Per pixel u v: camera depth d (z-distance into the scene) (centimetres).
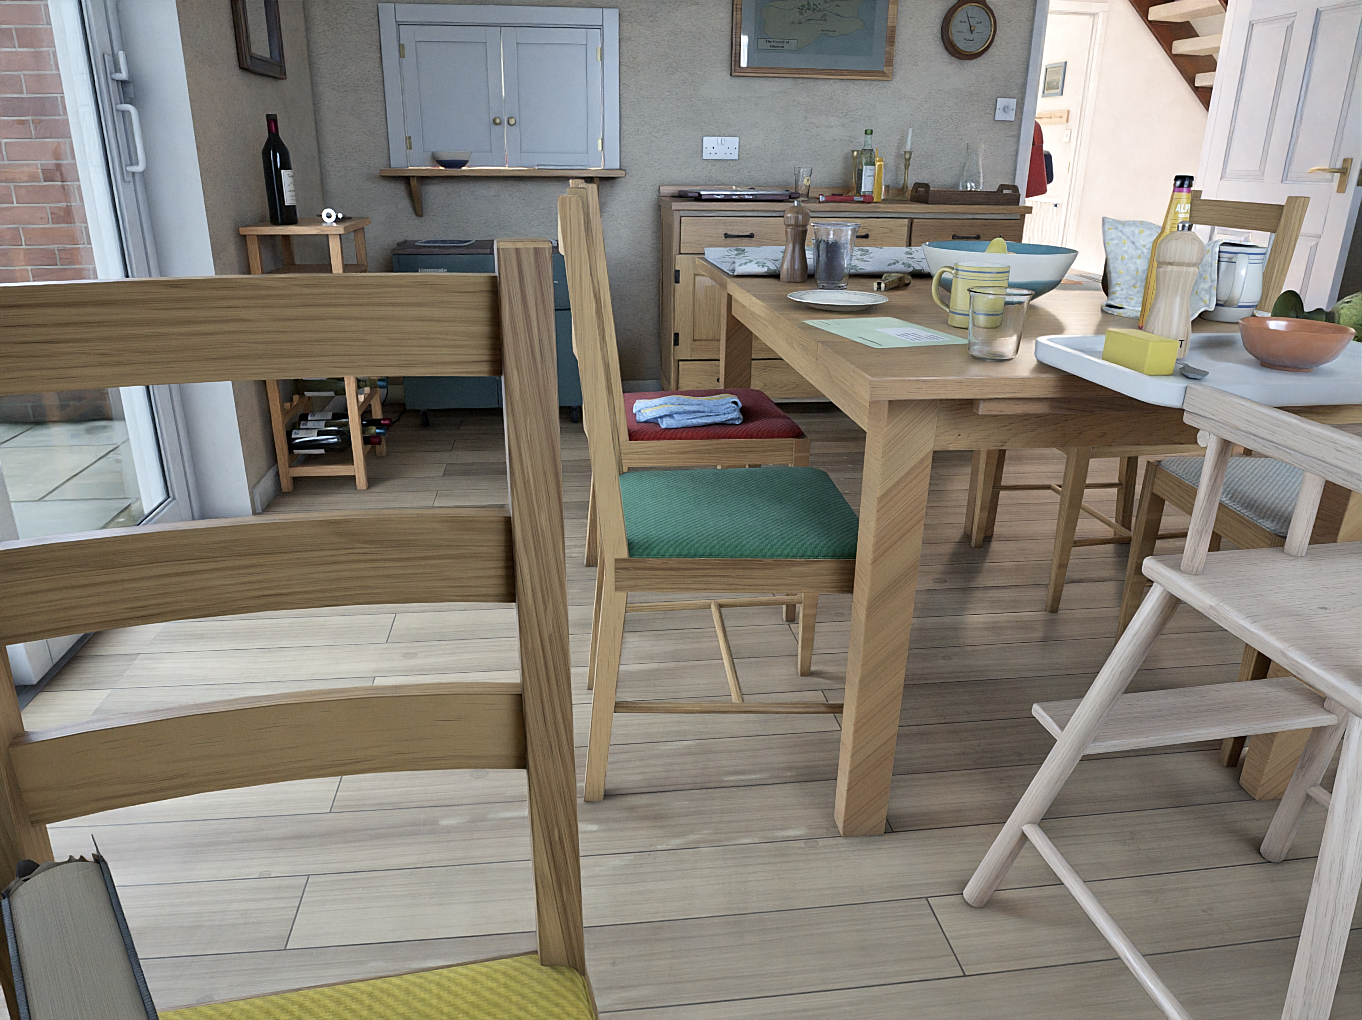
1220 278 147.6
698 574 136.5
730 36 358.2
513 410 55.2
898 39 365.8
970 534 259.0
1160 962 120.4
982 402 111.8
